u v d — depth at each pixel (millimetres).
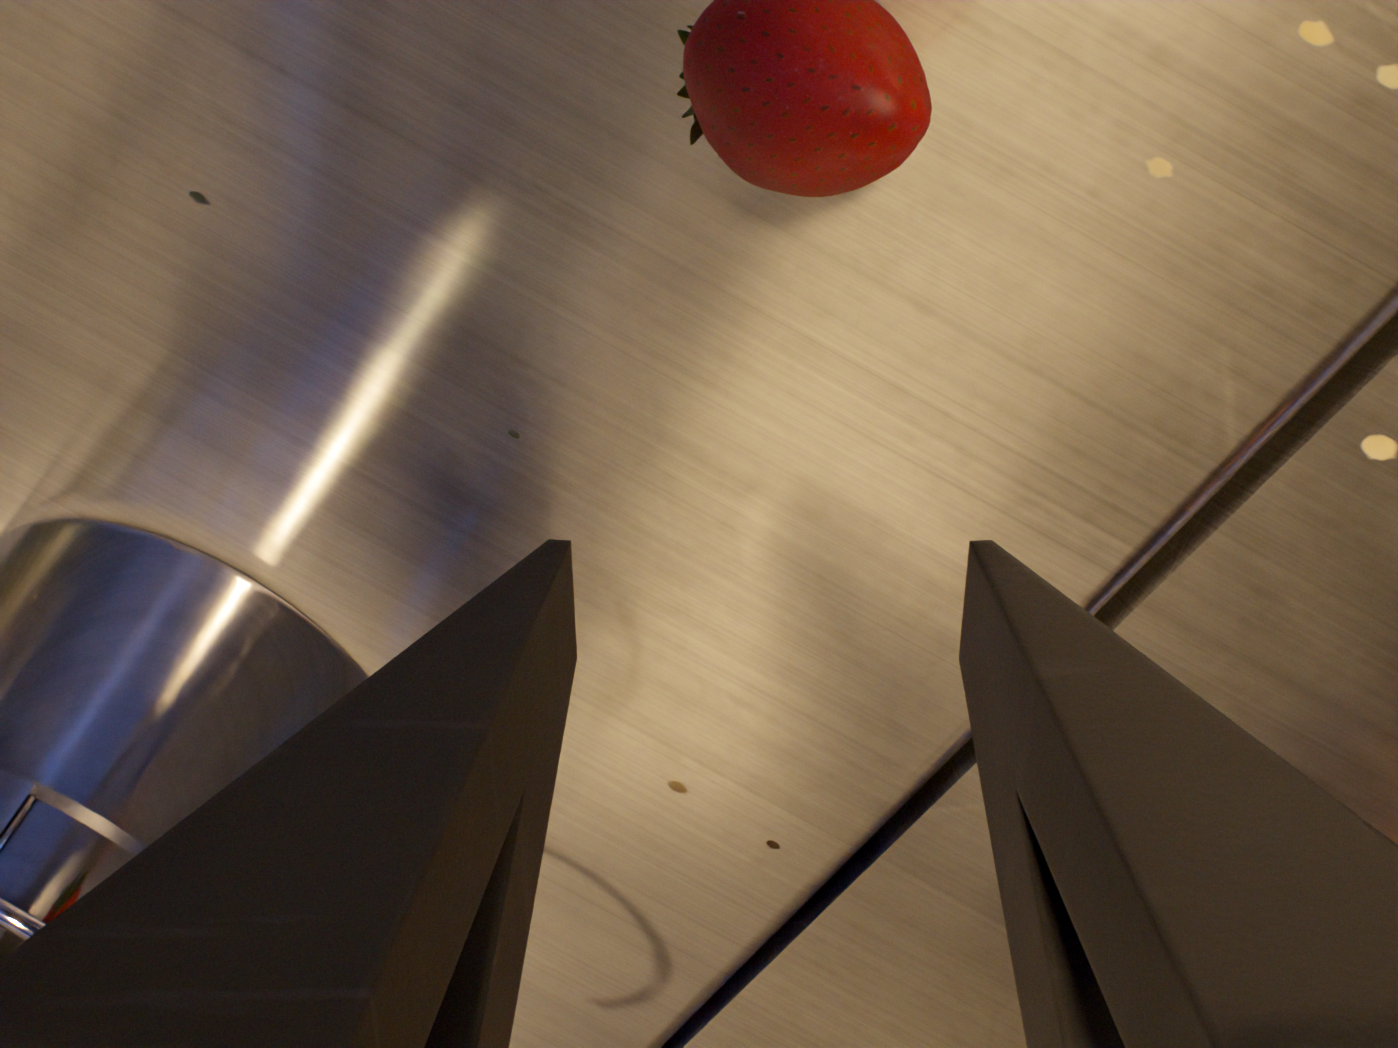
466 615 129
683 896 369
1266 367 231
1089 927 111
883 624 291
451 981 122
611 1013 415
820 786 327
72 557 340
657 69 232
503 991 126
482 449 296
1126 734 115
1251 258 221
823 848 340
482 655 124
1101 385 242
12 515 359
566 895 385
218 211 279
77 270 300
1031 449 254
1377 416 230
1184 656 272
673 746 334
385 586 331
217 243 284
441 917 108
